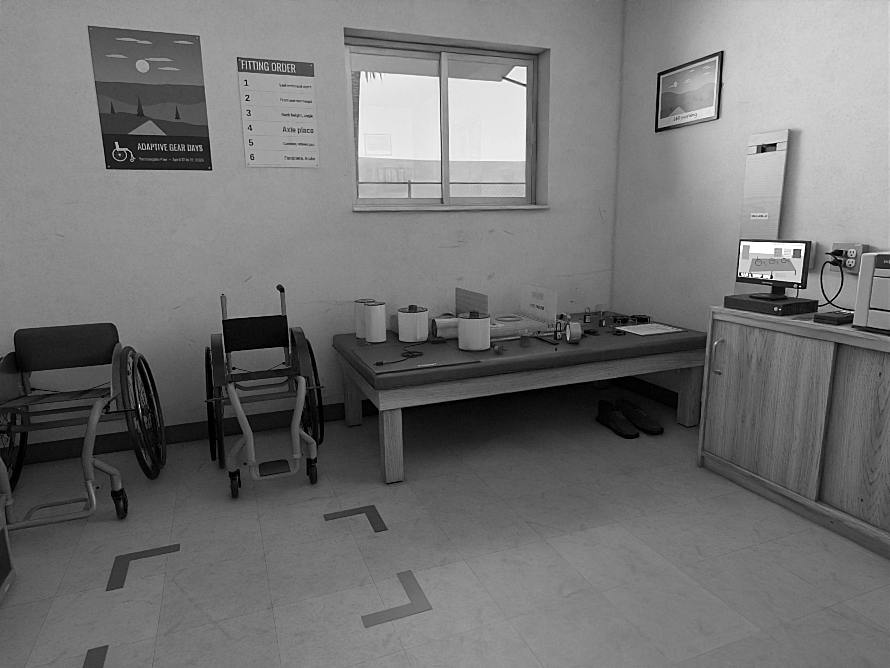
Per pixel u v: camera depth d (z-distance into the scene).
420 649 1.479
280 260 2.921
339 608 1.641
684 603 1.635
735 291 2.771
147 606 1.665
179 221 2.720
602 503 2.213
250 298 2.902
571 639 1.504
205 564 1.865
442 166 3.301
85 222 2.582
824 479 2.018
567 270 3.561
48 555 1.932
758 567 1.795
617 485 2.358
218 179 2.748
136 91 2.559
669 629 1.534
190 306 2.805
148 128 2.602
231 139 2.737
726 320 2.309
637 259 3.458
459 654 1.460
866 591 1.673
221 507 2.236
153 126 2.608
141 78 2.557
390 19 2.904
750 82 2.639
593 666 1.413
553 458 2.633
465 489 2.348
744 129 2.691
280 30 2.729
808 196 2.431
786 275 2.163
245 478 2.486
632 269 3.507
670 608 1.616
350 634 1.537
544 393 3.604
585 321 3.247
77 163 2.530
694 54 2.923
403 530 2.047
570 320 3.342
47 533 2.071
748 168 2.652
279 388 3.038
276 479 2.471
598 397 3.505
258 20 2.688
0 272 2.500
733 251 2.809
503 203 3.470
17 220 2.488
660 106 3.162
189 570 1.834
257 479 2.231
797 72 2.427
